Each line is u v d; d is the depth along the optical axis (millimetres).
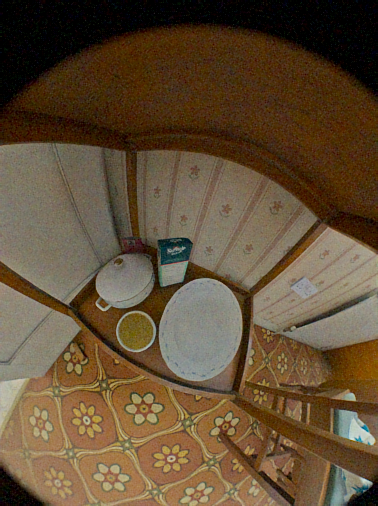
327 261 176
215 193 211
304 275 263
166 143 95
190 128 59
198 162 149
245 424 227
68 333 240
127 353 200
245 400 136
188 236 361
